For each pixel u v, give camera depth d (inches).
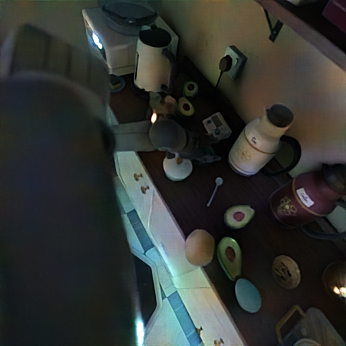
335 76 20.97
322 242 26.88
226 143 32.32
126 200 59.99
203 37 34.79
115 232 3.96
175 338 46.30
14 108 4.56
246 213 25.36
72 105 4.97
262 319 21.38
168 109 25.73
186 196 26.73
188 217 25.40
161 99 25.99
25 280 3.09
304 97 24.42
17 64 7.04
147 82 31.80
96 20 34.92
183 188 27.21
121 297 3.45
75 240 3.48
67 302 3.05
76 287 3.16
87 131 4.72
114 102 32.47
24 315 2.90
